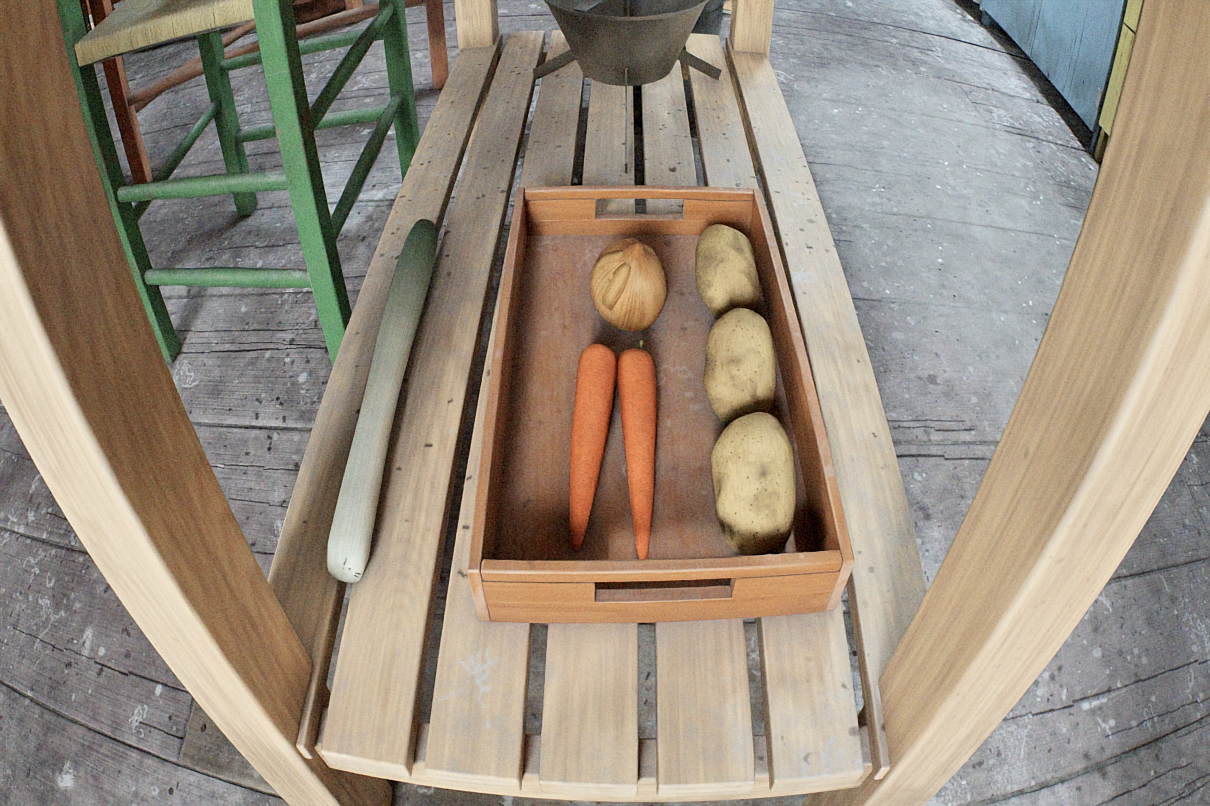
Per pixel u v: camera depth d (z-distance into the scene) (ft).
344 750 1.248
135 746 1.821
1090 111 4.490
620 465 1.688
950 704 1.017
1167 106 0.493
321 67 5.134
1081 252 0.689
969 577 0.982
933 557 2.376
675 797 1.366
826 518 1.470
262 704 1.115
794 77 4.885
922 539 2.428
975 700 1.015
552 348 1.934
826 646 1.410
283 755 1.245
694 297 2.073
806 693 1.345
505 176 2.535
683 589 1.423
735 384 1.685
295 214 2.400
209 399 2.844
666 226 2.247
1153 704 1.870
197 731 1.898
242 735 1.208
